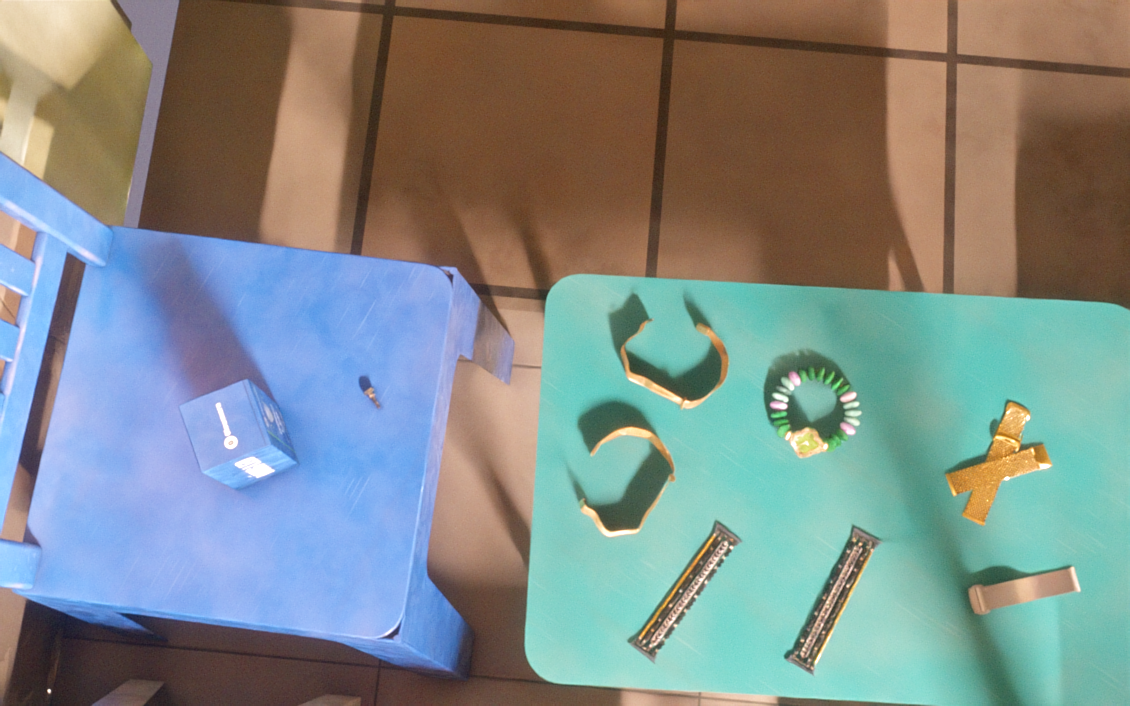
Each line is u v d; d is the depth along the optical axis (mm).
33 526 1117
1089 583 1149
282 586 1105
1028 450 1174
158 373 1152
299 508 1122
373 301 1170
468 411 1582
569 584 1146
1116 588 1148
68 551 1112
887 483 1170
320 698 1463
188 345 1159
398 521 1120
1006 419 1183
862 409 1188
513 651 1510
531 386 1591
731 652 1132
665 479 1170
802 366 1198
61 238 1101
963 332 1206
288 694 1497
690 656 1131
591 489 1168
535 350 1602
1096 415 1187
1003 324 1209
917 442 1180
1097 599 1145
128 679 1501
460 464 1566
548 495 1166
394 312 1167
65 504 1122
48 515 1120
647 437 1174
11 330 1048
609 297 1214
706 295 1215
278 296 1171
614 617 1139
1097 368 1198
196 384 1150
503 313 1614
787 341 1204
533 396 1587
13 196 1025
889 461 1175
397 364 1155
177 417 1142
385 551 1113
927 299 1214
